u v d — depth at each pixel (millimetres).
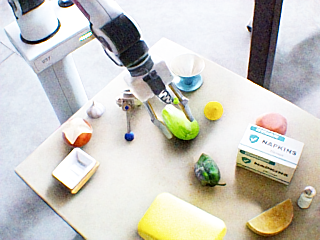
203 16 2688
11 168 2059
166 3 2822
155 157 1157
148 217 963
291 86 2224
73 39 1351
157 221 954
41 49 1303
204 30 2593
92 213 1062
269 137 1042
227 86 1299
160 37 2589
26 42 1336
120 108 1284
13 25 1416
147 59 845
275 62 2354
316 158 1096
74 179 1107
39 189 1123
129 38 801
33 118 2265
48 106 2311
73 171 1125
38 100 2350
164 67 863
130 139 1181
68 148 1206
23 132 2207
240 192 1059
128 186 1105
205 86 1308
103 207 1071
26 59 1310
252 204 1032
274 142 1031
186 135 1134
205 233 922
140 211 1054
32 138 2173
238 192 1060
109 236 1016
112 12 799
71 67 1539
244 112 1226
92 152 1188
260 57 1728
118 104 1216
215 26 2610
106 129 1237
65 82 1545
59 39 1325
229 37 2529
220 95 1278
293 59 2358
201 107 1255
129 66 848
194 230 930
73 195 1102
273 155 1006
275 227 956
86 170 1093
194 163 1131
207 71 1349
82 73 2452
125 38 796
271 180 1070
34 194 1947
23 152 2118
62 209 1077
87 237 1018
